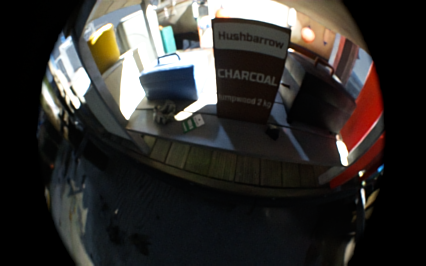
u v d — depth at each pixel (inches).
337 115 8.21
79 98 18.14
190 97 18.34
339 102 6.84
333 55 9.15
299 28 44.96
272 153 12.11
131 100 23.69
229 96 12.76
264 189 18.80
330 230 19.39
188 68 14.17
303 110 11.05
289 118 13.03
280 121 14.61
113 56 15.29
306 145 11.80
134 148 27.47
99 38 8.98
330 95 7.29
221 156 23.87
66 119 23.16
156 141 27.95
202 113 17.18
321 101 8.67
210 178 21.57
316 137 12.13
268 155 12.06
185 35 97.40
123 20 18.22
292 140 12.62
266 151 12.37
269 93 10.72
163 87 17.67
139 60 22.80
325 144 11.08
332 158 9.48
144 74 16.28
